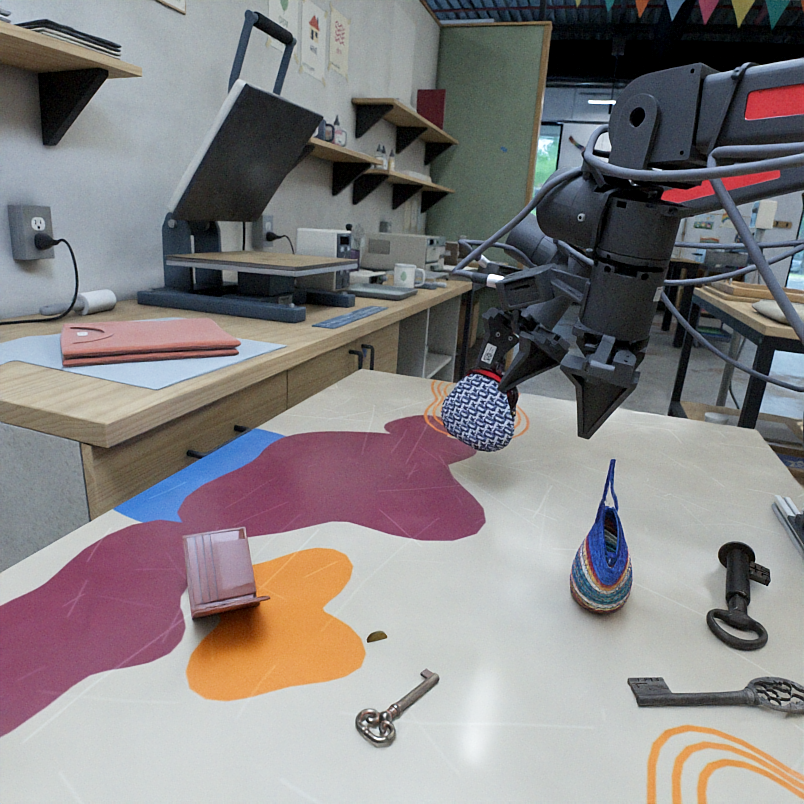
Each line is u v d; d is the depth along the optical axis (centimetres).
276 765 35.3
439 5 733.0
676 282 57.3
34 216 119.7
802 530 64.4
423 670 43.6
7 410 72.2
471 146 393.2
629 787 35.1
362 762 36.0
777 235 805.2
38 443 71.9
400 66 320.7
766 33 698.2
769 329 156.6
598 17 721.7
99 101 135.4
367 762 36.1
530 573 58.0
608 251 42.4
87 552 56.0
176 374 87.1
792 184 56.0
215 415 93.3
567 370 44.1
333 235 169.5
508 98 376.7
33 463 73.3
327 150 217.4
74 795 32.0
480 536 64.5
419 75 353.6
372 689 42.1
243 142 136.4
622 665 45.9
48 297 131.8
